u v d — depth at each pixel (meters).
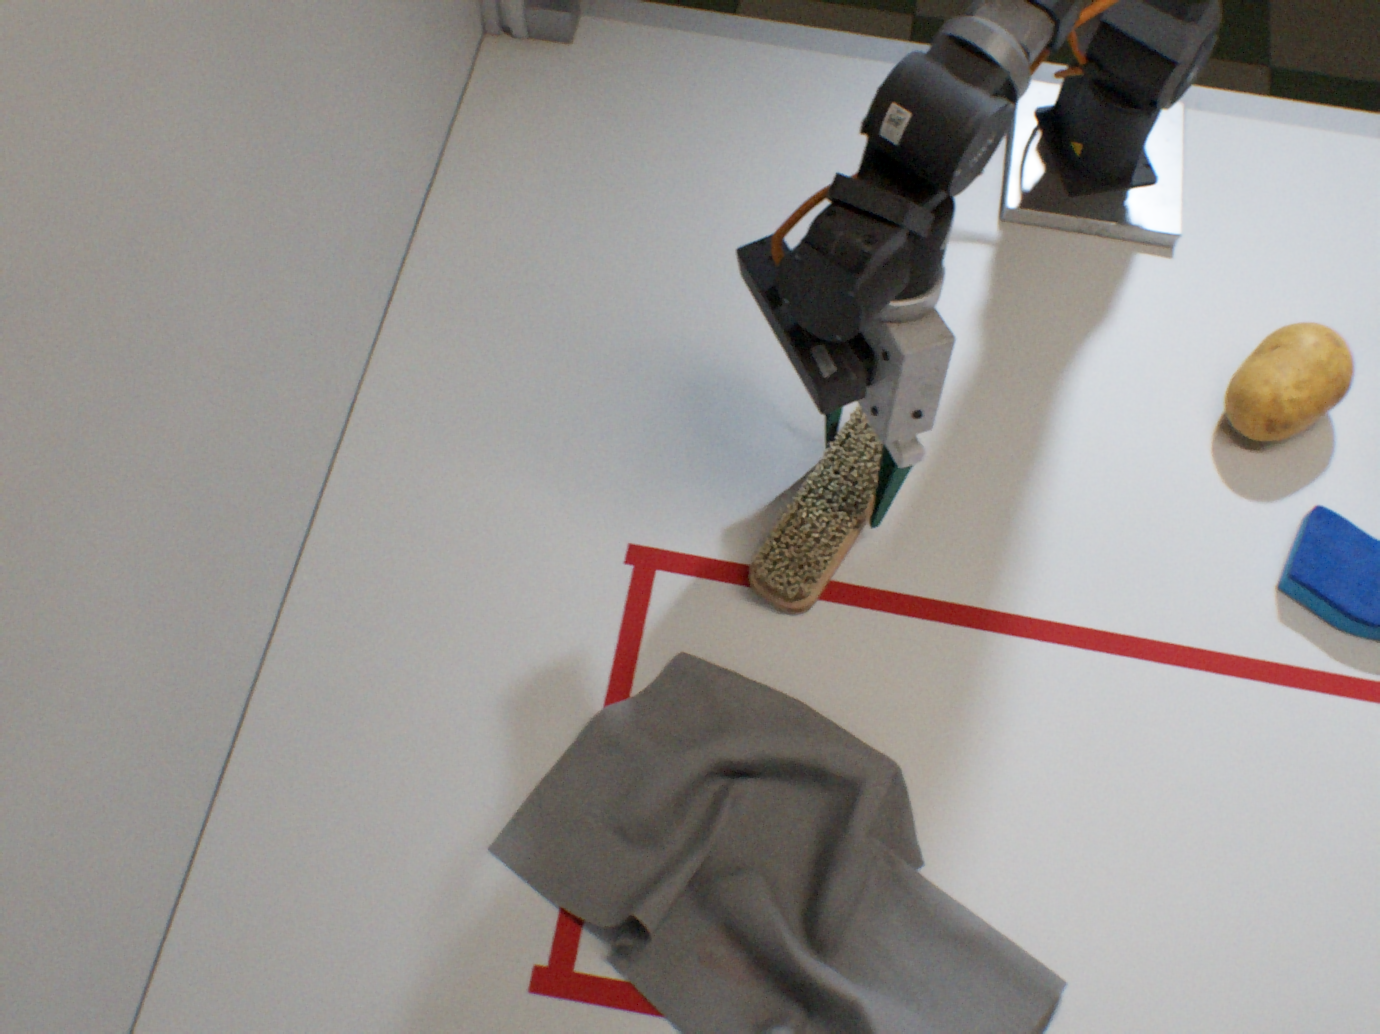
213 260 0.725
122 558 0.682
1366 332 1.043
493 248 1.060
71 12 0.555
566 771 0.870
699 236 1.070
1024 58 0.664
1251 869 0.852
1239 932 0.834
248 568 0.849
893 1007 0.788
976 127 0.647
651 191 1.090
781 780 0.864
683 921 0.828
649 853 0.846
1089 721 0.894
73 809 0.677
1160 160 1.095
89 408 0.624
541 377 1.007
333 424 0.959
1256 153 1.123
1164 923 0.836
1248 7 2.267
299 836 0.848
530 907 0.831
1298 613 0.934
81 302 0.602
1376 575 0.919
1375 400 1.015
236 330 0.769
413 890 0.834
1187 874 0.850
